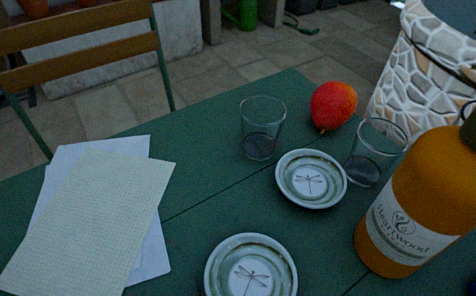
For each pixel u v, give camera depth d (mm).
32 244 300
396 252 249
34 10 1328
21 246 298
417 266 257
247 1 2147
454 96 869
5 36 483
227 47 2119
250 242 300
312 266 298
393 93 1121
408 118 1060
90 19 550
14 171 1269
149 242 310
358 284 285
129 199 347
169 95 771
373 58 2094
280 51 2101
